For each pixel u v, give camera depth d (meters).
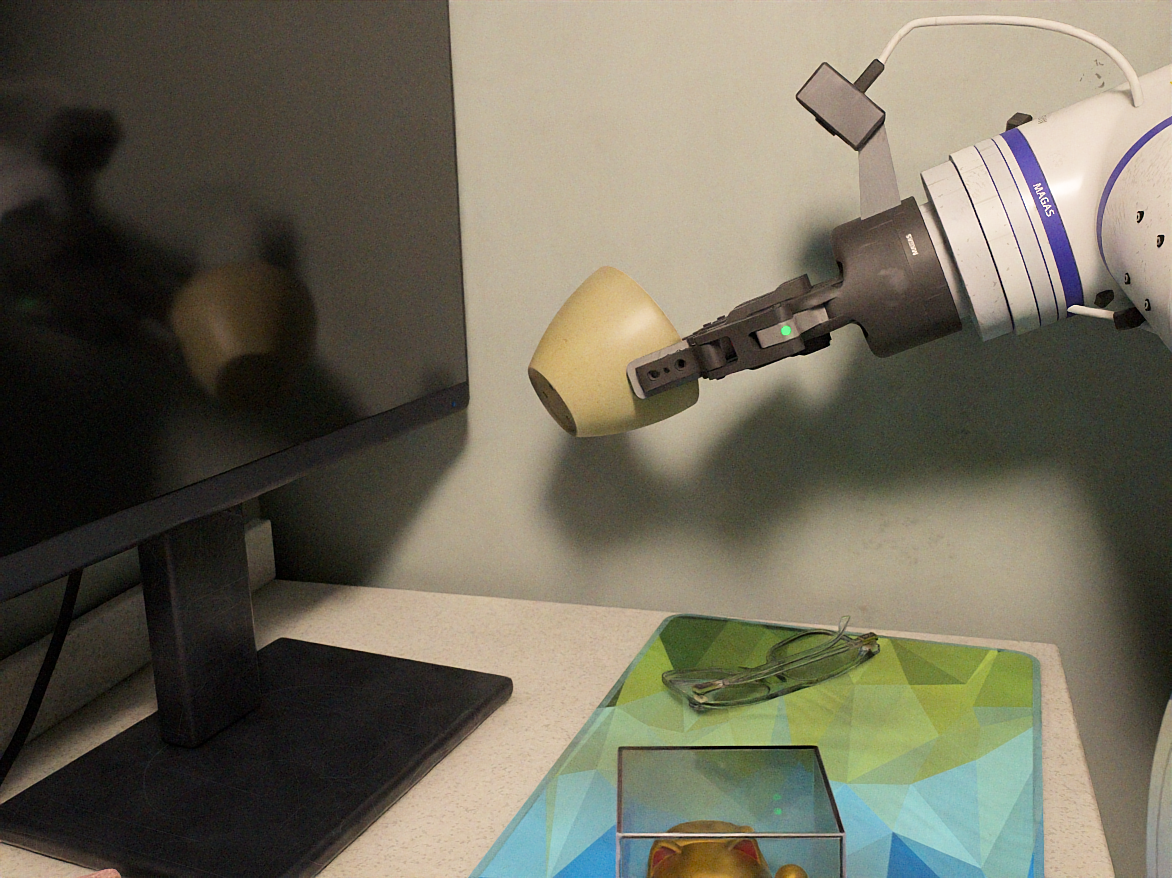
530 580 0.907
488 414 0.883
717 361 0.609
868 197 0.604
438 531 0.919
